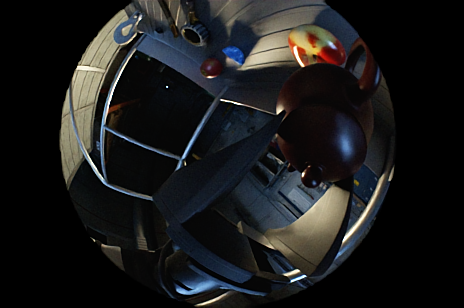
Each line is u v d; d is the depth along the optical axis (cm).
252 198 230.5
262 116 312.0
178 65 29.0
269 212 181.6
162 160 560.2
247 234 5.7
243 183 270.6
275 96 21.9
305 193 143.5
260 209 200.8
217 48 17.8
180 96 860.4
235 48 14.8
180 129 1018.9
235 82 34.4
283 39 7.5
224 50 15.0
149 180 324.7
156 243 112.8
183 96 876.1
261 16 5.0
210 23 9.3
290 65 11.9
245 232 6.0
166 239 171.0
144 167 277.6
